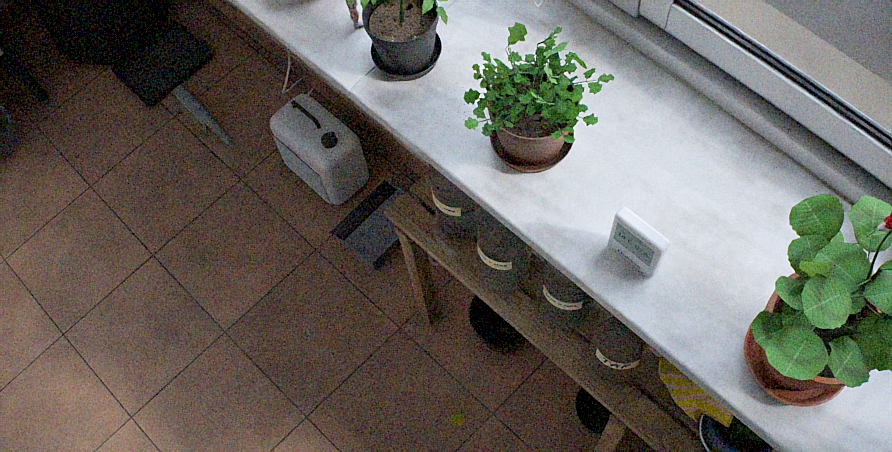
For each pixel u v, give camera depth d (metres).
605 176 1.077
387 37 1.101
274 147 2.258
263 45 2.400
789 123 1.055
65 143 2.315
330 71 1.177
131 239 2.168
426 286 1.828
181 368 2.008
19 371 2.029
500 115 0.998
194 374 1.999
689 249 1.027
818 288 0.748
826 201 0.829
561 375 1.941
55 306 2.100
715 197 1.054
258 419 1.942
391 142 2.166
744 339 0.973
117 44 2.379
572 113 0.967
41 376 2.020
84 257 2.155
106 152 2.291
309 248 2.123
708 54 1.077
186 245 2.150
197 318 2.061
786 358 0.754
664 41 1.122
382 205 2.156
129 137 2.307
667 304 0.998
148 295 2.096
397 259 2.094
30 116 2.366
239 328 2.043
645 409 1.395
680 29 1.084
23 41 2.493
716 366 0.962
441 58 1.173
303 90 2.332
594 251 1.034
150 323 2.063
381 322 2.026
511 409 1.915
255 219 2.168
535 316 1.479
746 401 0.942
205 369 2.003
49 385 2.009
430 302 1.916
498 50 1.173
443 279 2.063
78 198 2.234
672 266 1.019
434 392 1.944
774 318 0.833
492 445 1.883
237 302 2.072
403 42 1.074
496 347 1.905
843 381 0.770
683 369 0.974
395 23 1.109
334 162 1.983
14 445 1.948
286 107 2.044
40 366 2.032
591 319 1.470
